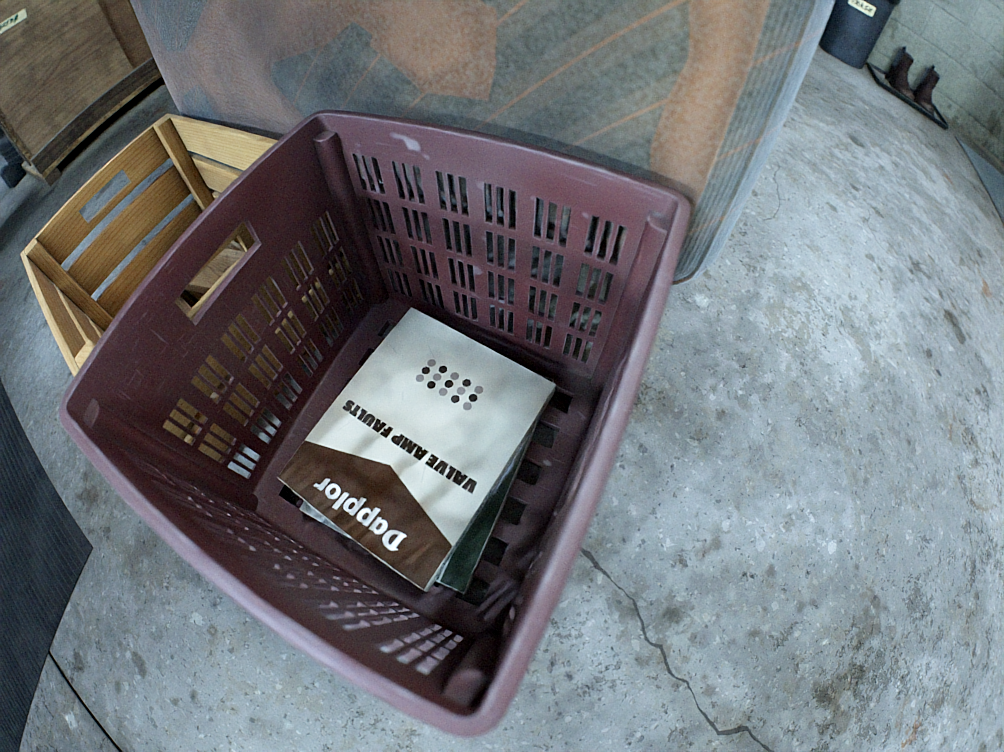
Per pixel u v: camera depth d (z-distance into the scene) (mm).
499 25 236
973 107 1040
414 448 426
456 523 395
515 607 290
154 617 382
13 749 237
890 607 381
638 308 325
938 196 789
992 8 592
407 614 352
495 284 437
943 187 821
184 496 256
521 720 359
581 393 499
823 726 328
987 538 400
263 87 372
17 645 323
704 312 566
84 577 391
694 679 371
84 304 456
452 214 374
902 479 454
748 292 584
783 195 698
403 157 334
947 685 316
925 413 497
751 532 437
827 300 585
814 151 792
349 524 393
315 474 413
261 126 434
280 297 434
